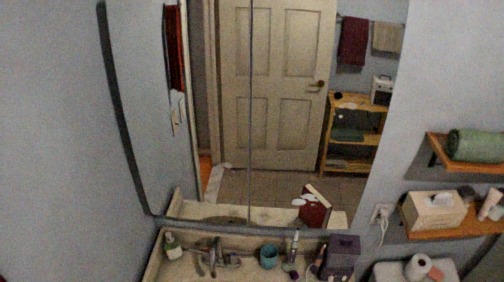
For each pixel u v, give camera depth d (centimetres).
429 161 88.3
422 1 59.2
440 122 79.1
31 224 46.1
